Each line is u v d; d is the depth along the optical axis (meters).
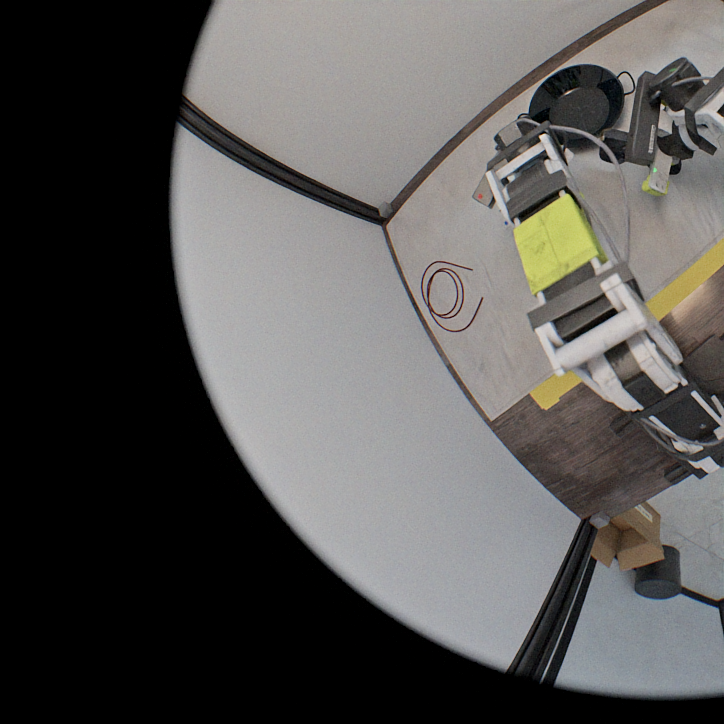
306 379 0.163
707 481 1.148
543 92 0.627
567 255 0.254
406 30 0.365
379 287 0.462
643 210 0.593
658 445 0.436
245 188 0.159
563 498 0.430
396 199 0.607
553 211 0.286
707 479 1.151
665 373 0.239
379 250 0.532
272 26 0.118
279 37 0.144
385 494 0.151
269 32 0.118
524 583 0.170
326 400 0.177
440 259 0.567
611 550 0.837
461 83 0.558
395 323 0.446
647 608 0.587
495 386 0.499
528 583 0.174
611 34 0.713
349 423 0.190
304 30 0.185
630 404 0.237
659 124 0.411
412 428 0.300
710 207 0.593
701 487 1.137
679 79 0.349
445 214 0.594
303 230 0.301
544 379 0.507
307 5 0.162
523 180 0.310
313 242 0.319
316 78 0.259
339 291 0.337
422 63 0.444
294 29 0.165
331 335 0.263
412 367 0.410
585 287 0.228
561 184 0.300
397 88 0.433
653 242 0.577
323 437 0.129
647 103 0.402
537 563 0.230
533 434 0.474
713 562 0.949
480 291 0.551
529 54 0.643
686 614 0.605
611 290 0.225
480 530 0.225
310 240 0.312
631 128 0.405
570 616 0.363
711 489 1.131
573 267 0.248
